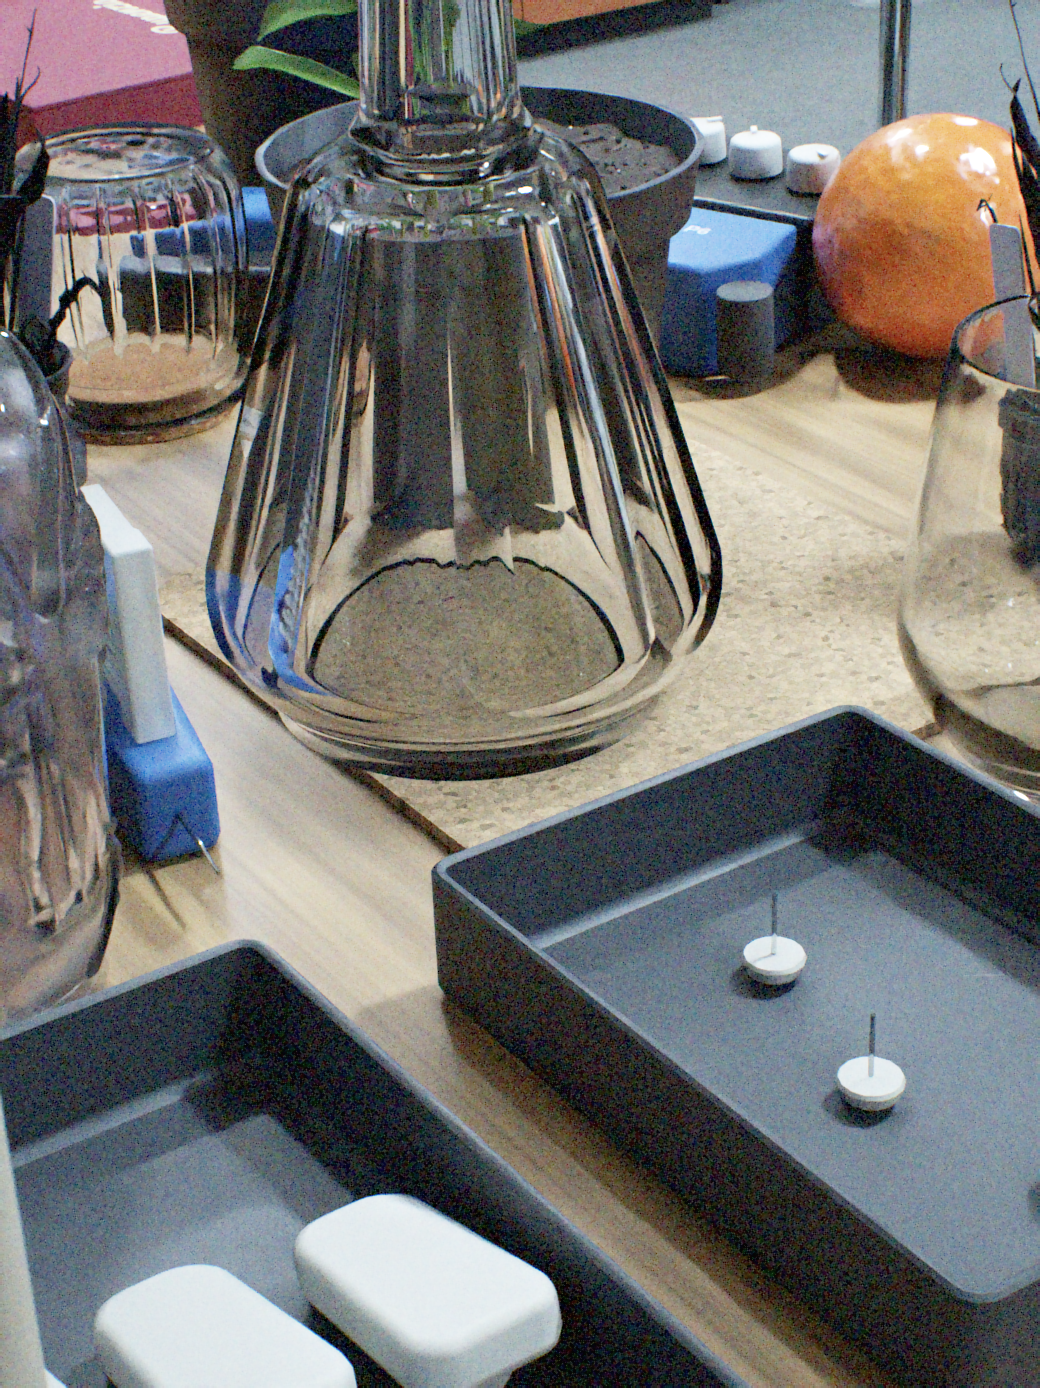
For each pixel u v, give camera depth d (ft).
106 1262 1.574
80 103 3.660
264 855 1.999
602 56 15.381
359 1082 1.623
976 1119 1.665
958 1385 1.413
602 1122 1.670
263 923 1.915
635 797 1.865
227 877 1.973
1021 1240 1.560
